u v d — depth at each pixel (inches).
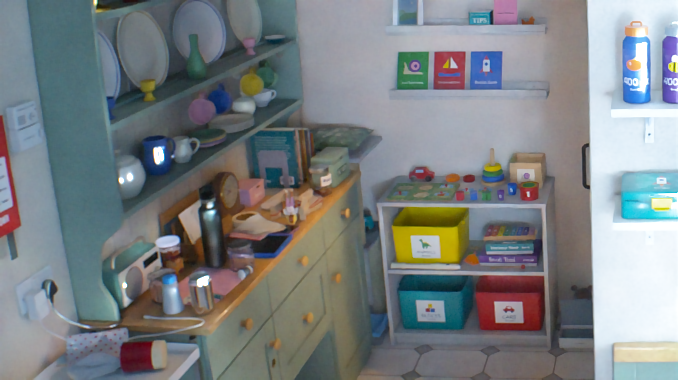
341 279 136.91
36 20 84.32
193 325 91.46
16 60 82.42
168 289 93.33
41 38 84.72
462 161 161.10
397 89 155.71
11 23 81.65
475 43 156.58
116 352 88.08
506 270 150.99
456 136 160.12
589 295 160.81
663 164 87.05
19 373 81.03
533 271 150.70
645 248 88.89
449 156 160.91
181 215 108.95
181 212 113.22
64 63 85.27
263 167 134.62
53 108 86.26
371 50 156.80
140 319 92.17
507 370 146.22
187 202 114.92
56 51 85.00
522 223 163.27
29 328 83.05
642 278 89.58
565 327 157.67
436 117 159.38
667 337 90.98
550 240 154.83
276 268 111.32
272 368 108.70
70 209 88.60
